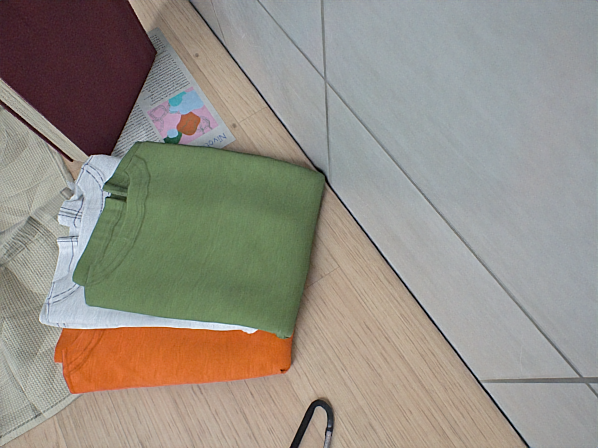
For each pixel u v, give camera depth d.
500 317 0.224
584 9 0.096
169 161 0.380
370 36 0.182
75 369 0.332
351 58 0.209
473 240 0.202
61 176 0.415
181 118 0.427
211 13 0.433
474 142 0.158
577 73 0.106
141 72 0.439
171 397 0.332
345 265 0.357
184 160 0.377
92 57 0.367
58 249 0.386
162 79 0.448
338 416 0.316
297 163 0.396
